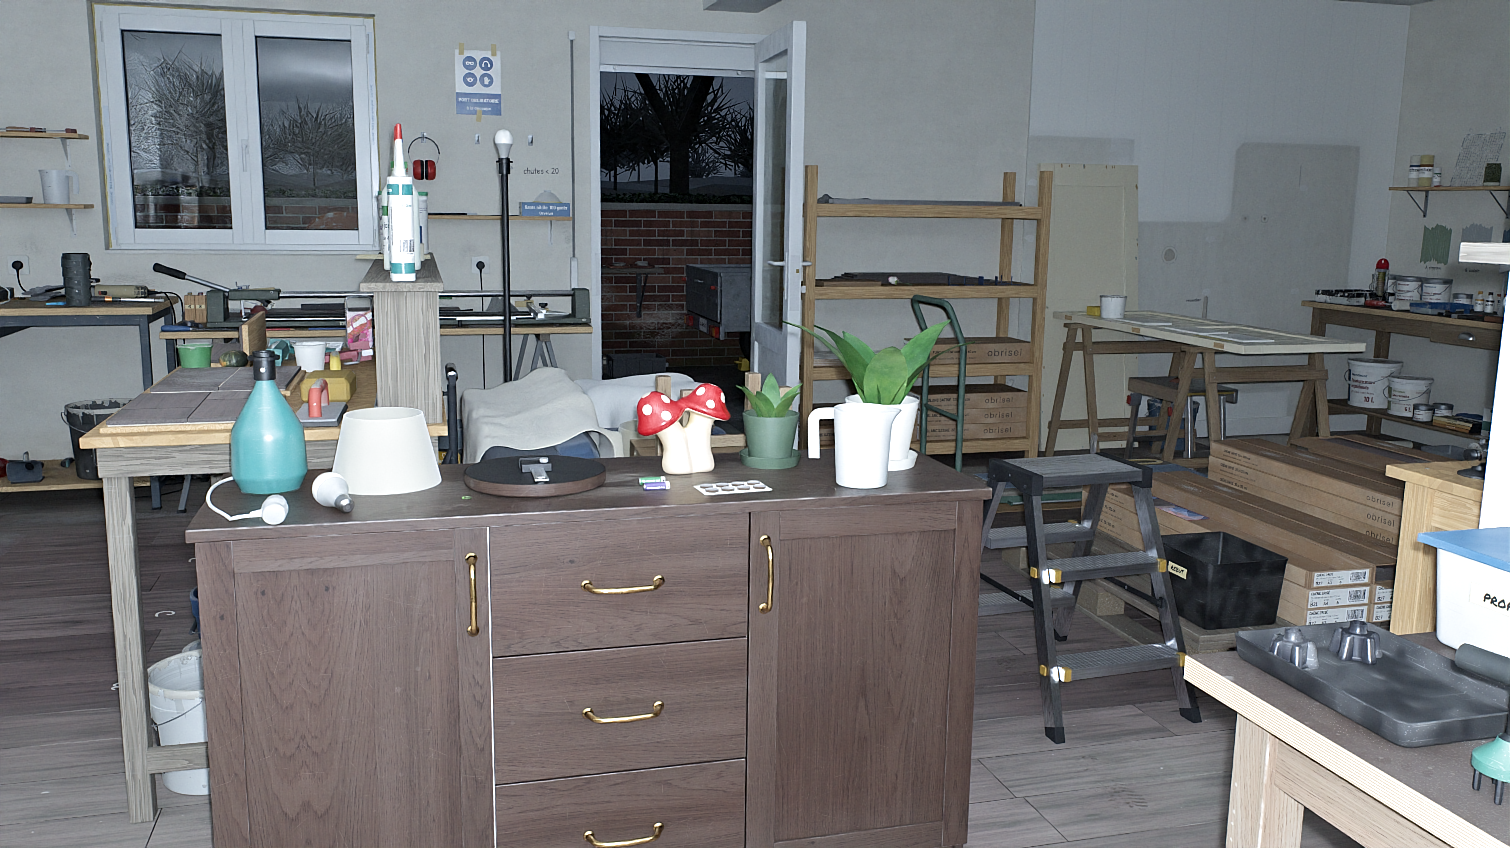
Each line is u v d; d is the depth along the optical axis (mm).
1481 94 6620
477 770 2134
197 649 2902
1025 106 6551
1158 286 6935
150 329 5594
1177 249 6927
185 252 5568
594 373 6171
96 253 5483
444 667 2096
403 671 2078
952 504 2294
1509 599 1399
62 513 5092
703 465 2385
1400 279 6940
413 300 2539
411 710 2093
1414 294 6903
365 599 2041
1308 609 3481
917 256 6530
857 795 2353
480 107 5812
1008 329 6745
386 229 2893
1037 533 3158
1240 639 1433
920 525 2283
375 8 5619
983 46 6431
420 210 3736
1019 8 6449
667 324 9795
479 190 5876
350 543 2012
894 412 2267
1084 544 3579
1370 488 3970
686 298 9353
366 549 2020
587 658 2153
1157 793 2800
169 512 5133
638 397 4099
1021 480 3218
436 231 5855
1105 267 6721
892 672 2328
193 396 2748
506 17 5777
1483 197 6628
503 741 2138
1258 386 7226
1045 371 6646
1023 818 2677
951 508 2295
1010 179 6542
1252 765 1403
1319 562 3743
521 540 2087
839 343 2419
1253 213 7020
